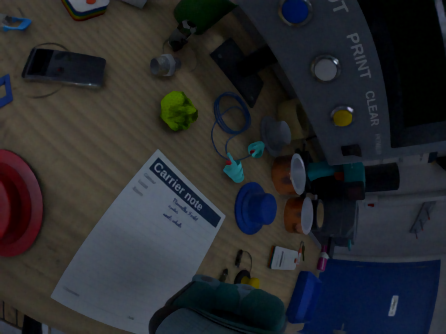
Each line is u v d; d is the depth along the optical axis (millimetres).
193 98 253
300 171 415
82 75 136
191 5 207
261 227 330
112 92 170
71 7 112
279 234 388
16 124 97
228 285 74
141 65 197
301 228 373
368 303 1109
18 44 81
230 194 286
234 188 294
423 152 153
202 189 247
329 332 1167
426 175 449
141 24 196
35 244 101
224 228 268
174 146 223
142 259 175
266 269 340
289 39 148
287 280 407
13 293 65
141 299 163
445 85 75
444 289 488
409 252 1014
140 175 187
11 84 87
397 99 133
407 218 706
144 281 171
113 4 163
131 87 187
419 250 908
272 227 368
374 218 865
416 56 84
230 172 261
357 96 161
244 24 396
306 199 404
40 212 108
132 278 162
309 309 507
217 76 296
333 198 554
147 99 201
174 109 192
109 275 146
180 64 214
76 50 137
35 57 95
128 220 171
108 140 166
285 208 408
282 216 404
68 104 136
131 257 167
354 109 175
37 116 113
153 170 199
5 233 64
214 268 245
